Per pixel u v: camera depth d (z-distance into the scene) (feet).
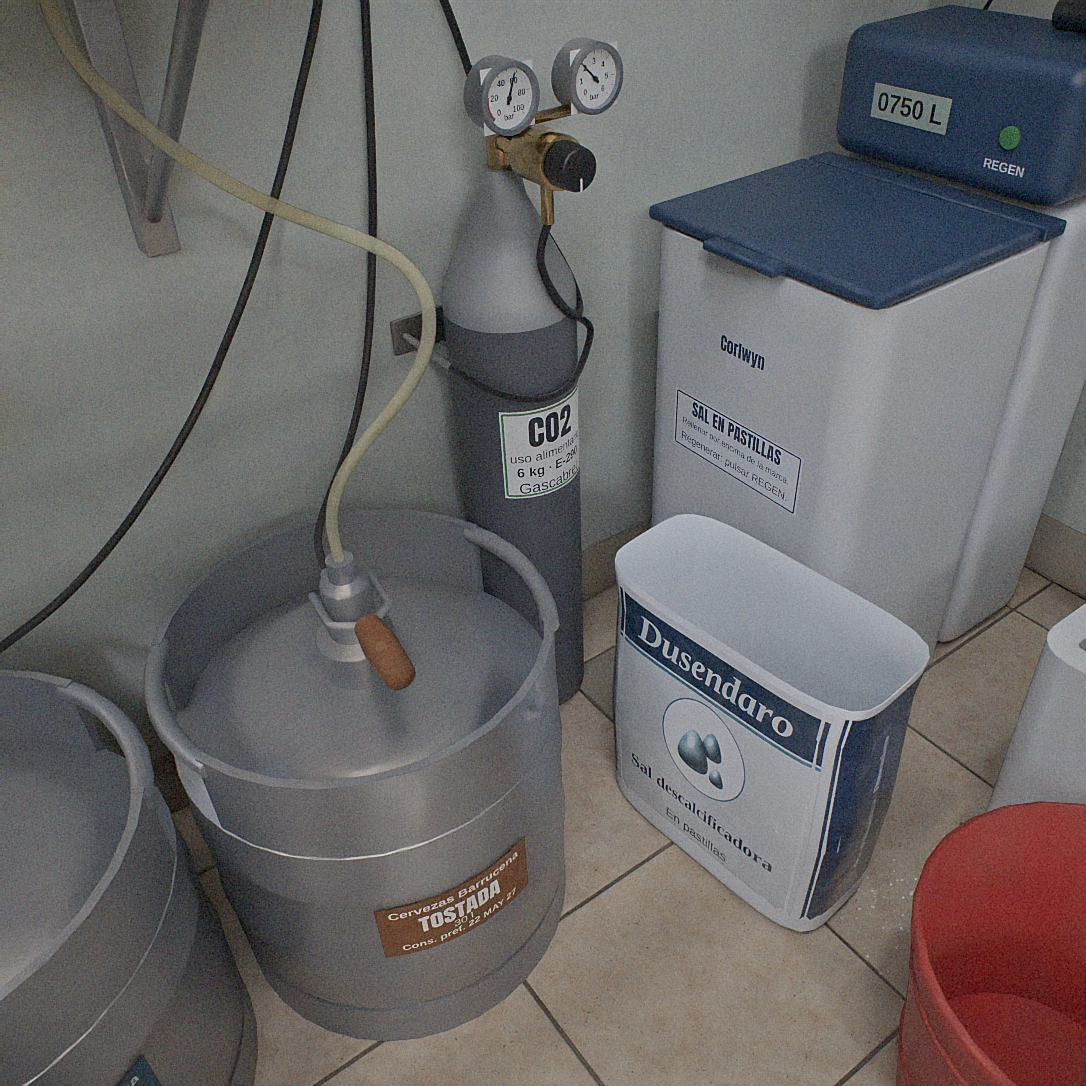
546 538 3.771
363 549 3.456
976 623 4.611
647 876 3.721
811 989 3.354
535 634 3.287
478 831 2.768
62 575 3.237
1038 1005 3.261
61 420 2.988
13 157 2.581
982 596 4.467
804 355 3.227
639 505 4.827
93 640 3.422
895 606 3.975
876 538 3.593
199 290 3.041
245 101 2.850
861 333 3.023
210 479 3.383
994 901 3.050
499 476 3.583
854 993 3.337
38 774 2.771
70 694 2.773
